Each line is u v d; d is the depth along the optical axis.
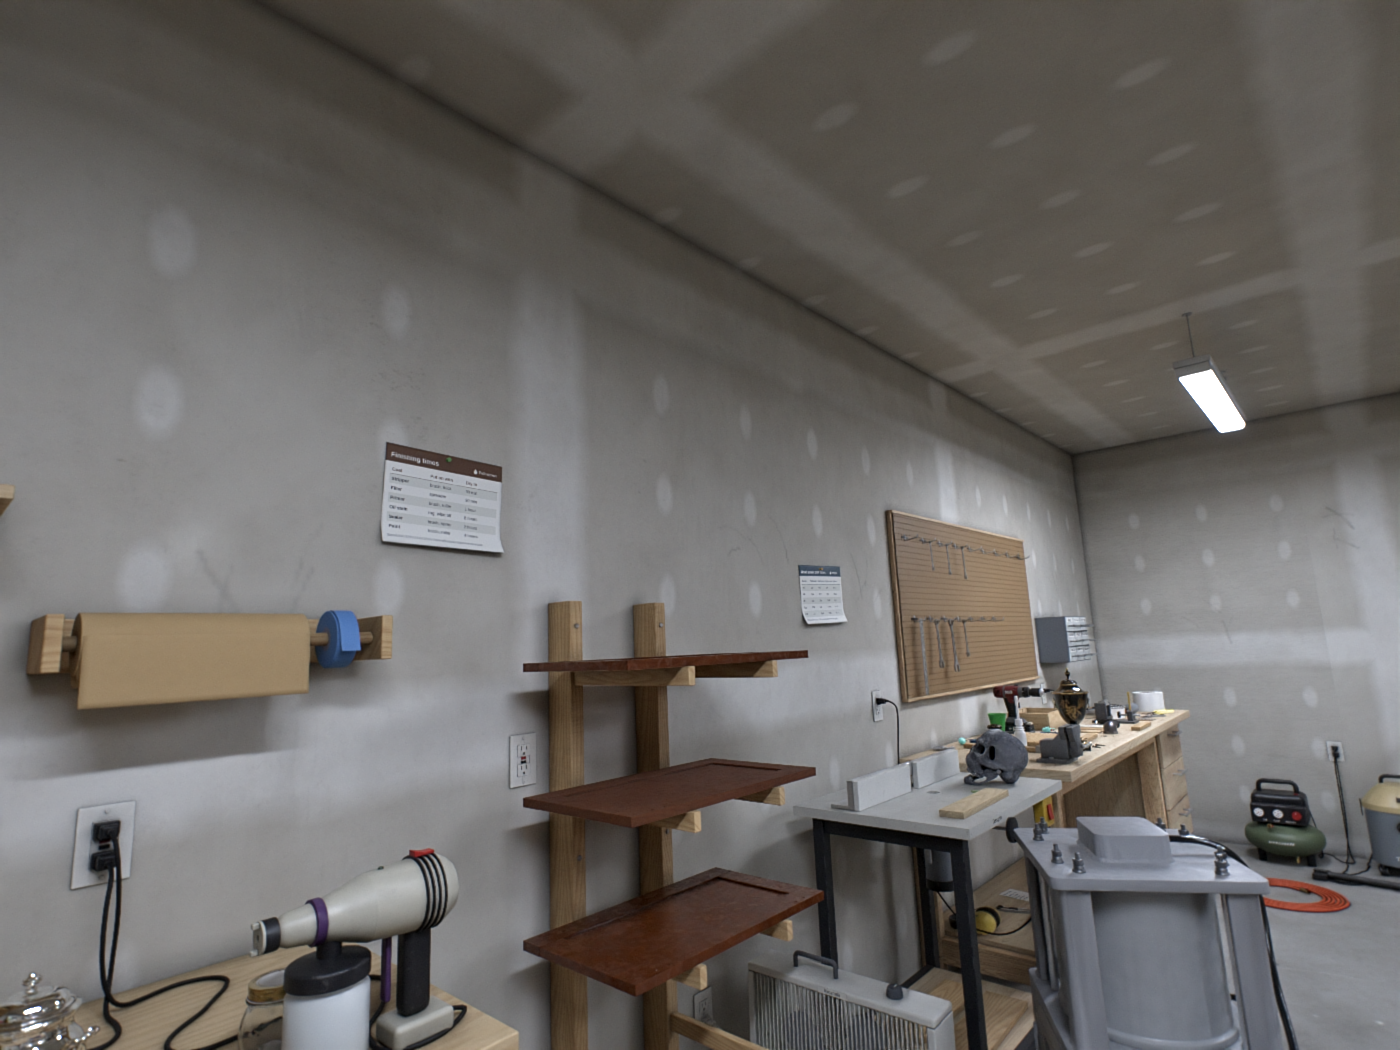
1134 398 4.247
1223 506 4.867
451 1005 1.015
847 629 2.800
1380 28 1.660
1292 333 3.392
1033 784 2.426
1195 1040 1.538
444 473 1.628
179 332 1.286
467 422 1.691
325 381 1.463
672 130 1.888
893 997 1.731
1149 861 1.667
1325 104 1.896
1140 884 1.556
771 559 2.498
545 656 1.760
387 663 1.475
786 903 1.645
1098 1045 1.543
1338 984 2.792
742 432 2.478
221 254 1.354
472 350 1.729
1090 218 2.374
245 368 1.357
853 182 2.134
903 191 2.187
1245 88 1.827
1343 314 3.205
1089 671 5.093
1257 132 1.993
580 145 1.929
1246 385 4.102
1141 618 5.123
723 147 1.960
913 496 3.396
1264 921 1.613
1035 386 3.967
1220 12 1.597
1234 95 1.850
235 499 1.314
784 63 1.686
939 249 2.523
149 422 1.235
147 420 1.233
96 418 1.182
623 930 1.541
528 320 1.866
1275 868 4.141
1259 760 4.615
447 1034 0.937
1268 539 4.690
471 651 1.617
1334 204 2.354
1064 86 1.794
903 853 2.874
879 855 2.742
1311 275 2.831
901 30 1.608
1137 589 5.157
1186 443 5.042
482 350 1.750
